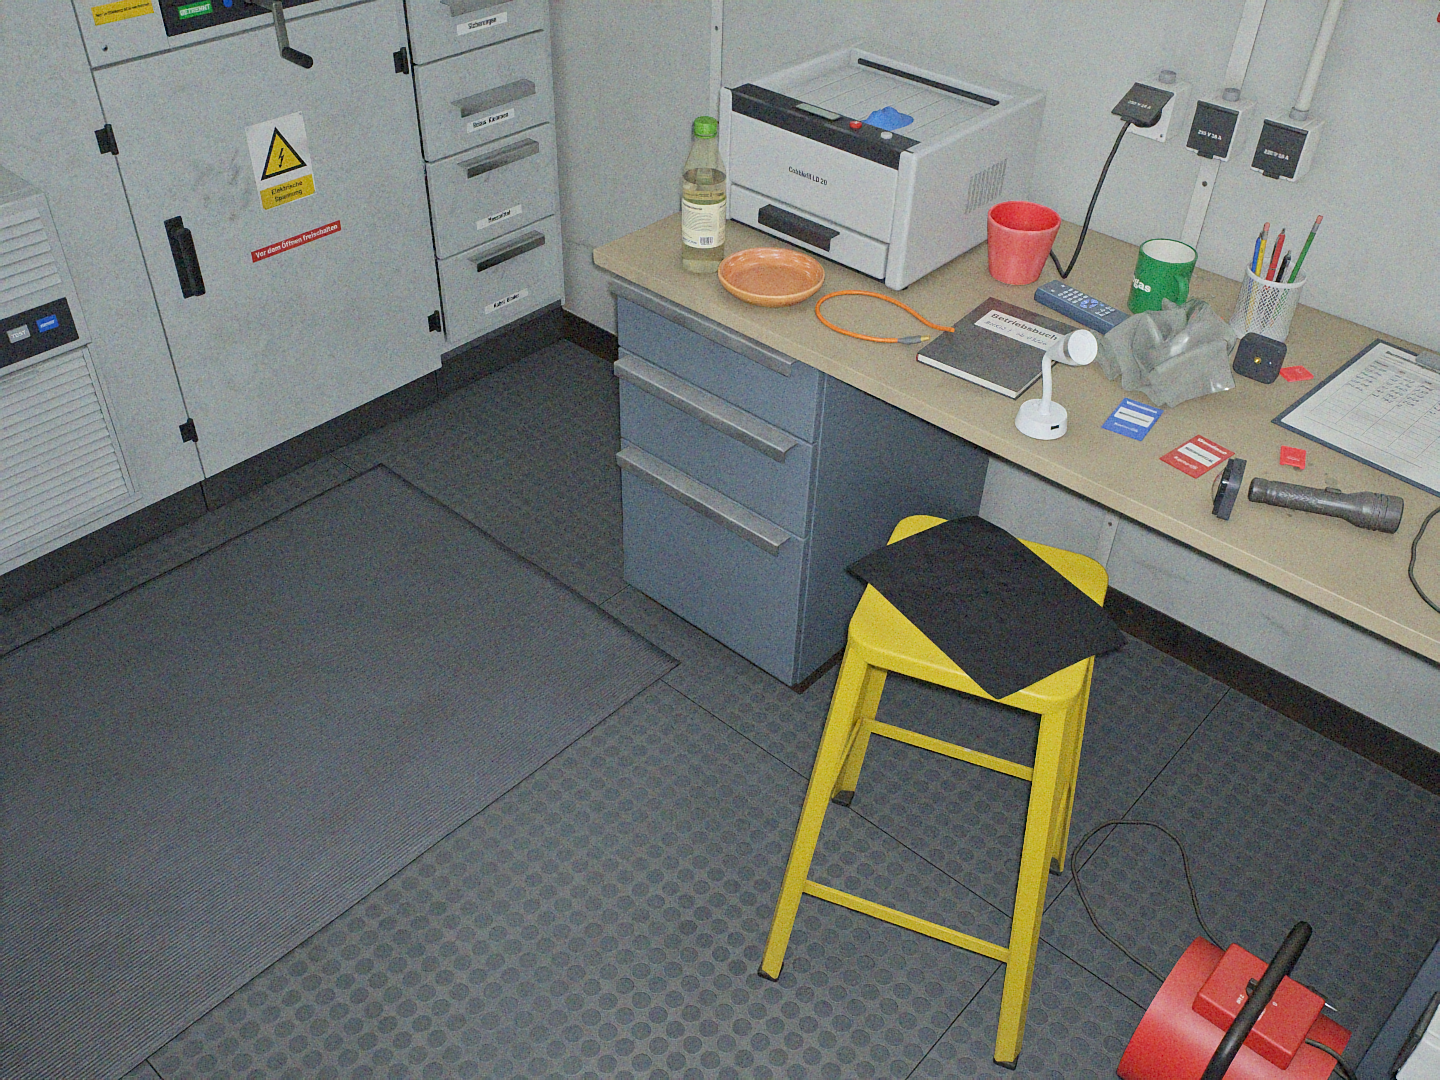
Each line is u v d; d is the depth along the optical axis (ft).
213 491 8.752
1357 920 6.522
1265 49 5.983
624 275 6.574
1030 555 5.331
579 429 9.711
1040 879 5.210
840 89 6.786
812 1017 6.019
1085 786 7.150
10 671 7.571
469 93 8.776
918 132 6.358
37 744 7.150
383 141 8.424
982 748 7.345
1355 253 6.132
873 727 6.530
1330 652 7.219
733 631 7.555
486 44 8.705
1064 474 5.270
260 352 8.426
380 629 7.940
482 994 6.062
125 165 7.212
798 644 7.252
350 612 8.048
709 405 6.649
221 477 8.751
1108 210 6.889
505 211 9.491
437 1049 5.844
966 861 6.733
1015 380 5.684
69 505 7.125
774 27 7.818
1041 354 5.864
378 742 7.230
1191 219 6.589
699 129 6.046
